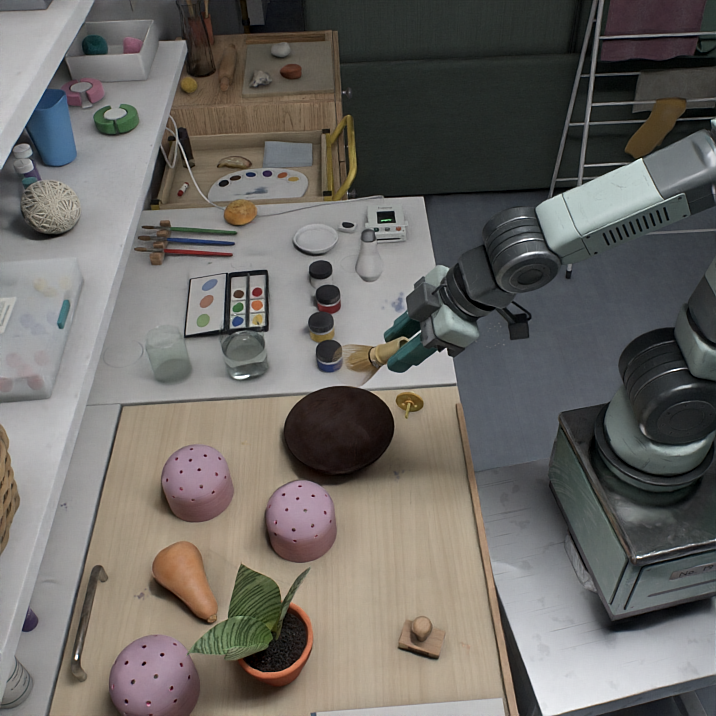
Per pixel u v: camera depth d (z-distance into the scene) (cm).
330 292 148.9
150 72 137.5
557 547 125.7
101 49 139.4
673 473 102.6
